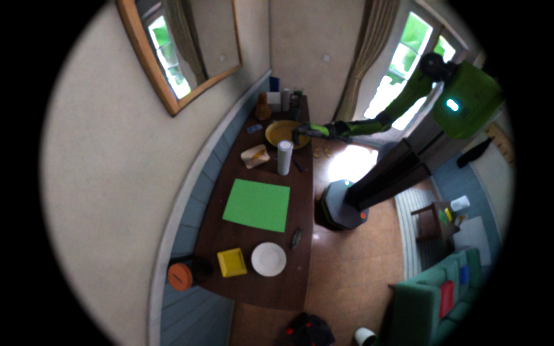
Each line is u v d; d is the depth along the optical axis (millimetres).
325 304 616
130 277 74
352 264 812
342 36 604
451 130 120
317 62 903
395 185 515
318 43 728
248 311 592
